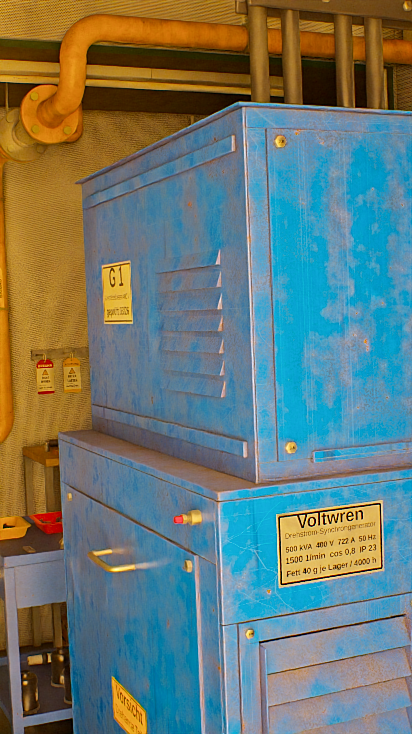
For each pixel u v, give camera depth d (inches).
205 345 51.06
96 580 63.72
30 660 104.38
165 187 55.35
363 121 48.42
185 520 46.90
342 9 55.39
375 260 48.84
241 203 46.51
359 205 48.37
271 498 46.26
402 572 49.34
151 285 58.33
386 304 49.19
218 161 48.61
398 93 131.60
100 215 66.65
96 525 62.95
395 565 49.16
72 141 164.87
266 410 46.87
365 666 48.36
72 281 171.45
